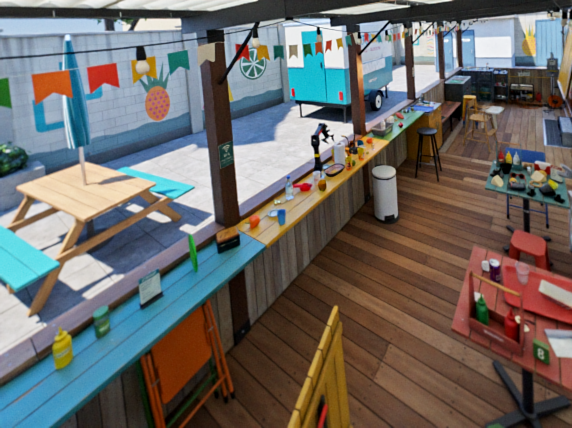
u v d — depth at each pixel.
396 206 3.646
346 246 3.220
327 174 2.942
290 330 2.347
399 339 2.228
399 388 1.927
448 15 5.172
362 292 2.646
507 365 2.017
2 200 4.355
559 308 1.670
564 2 4.234
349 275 2.837
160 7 2.138
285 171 5.067
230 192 2.248
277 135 6.891
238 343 2.272
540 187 2.797
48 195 3.296
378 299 2.568
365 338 2.251
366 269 2.895
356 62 3.870
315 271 2.910
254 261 2.436
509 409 1.789
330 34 7.250
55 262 2.654
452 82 7.347
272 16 1.766
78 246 2.897
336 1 1.489
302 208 2.441
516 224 3.397
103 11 1.904
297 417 1.000
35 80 1.372
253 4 1.855
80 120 3.393
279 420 1.805
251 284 2.405
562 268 2.765
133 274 1.796
